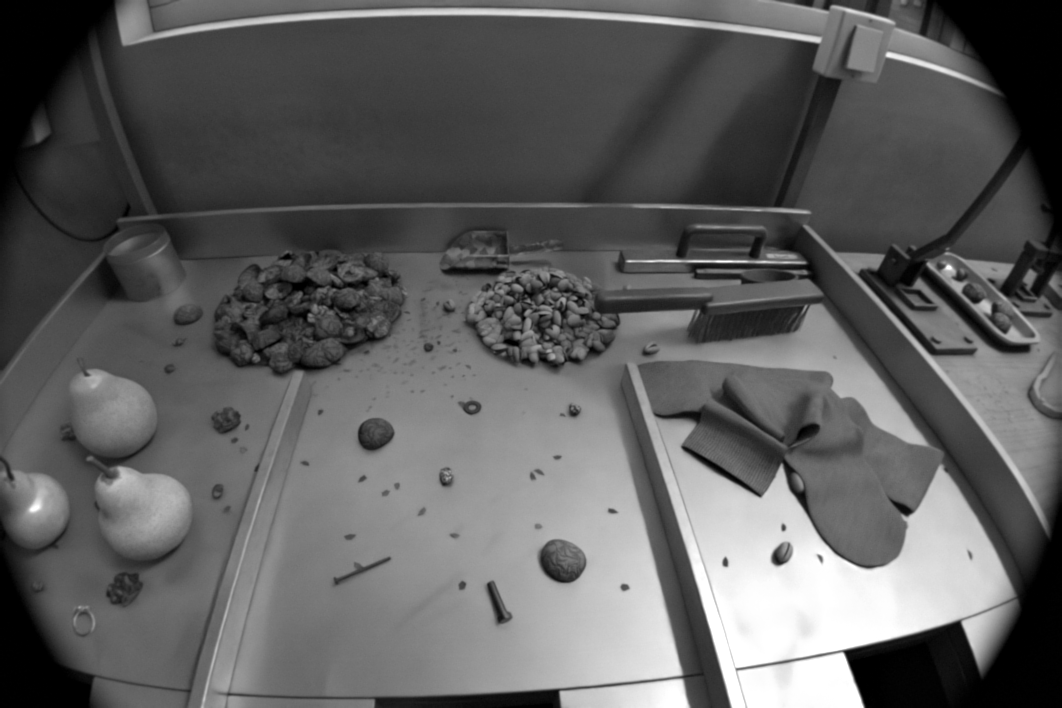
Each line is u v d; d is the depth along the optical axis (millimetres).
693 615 327
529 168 654
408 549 368
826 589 350
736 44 553
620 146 640
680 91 592
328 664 305
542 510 396
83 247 669
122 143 548
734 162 664
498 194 677
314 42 523
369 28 519
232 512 382
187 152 594
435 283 627
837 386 514
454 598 343
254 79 543
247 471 411
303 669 301
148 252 554
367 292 573
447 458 430
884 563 361
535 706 502
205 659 274
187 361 508
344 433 446
